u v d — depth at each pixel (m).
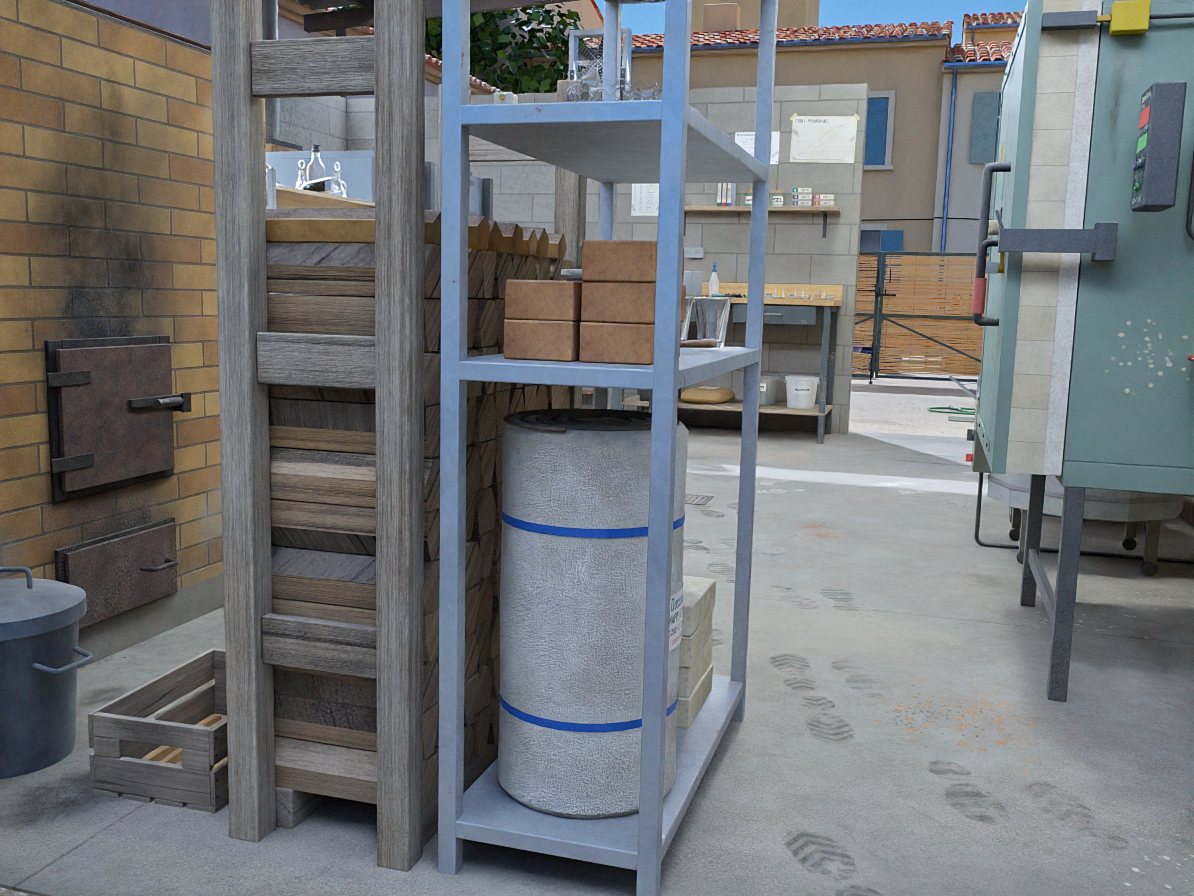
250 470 1.686
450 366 1.582
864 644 2.876
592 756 1.674
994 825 1.896
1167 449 2.366
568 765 1.679
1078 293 2.379
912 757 2.170
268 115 6.671
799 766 2.115
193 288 2.849
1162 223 2.313
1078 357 2.394
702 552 3.862
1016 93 2.515
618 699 1.669
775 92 7.235
